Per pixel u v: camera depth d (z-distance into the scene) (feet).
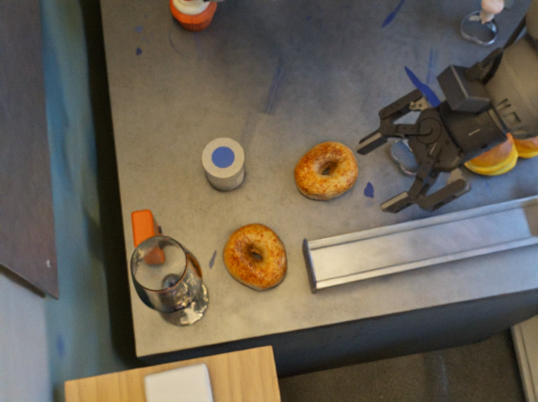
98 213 3.424
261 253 3.296
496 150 3.367
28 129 2.243
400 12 3.805
